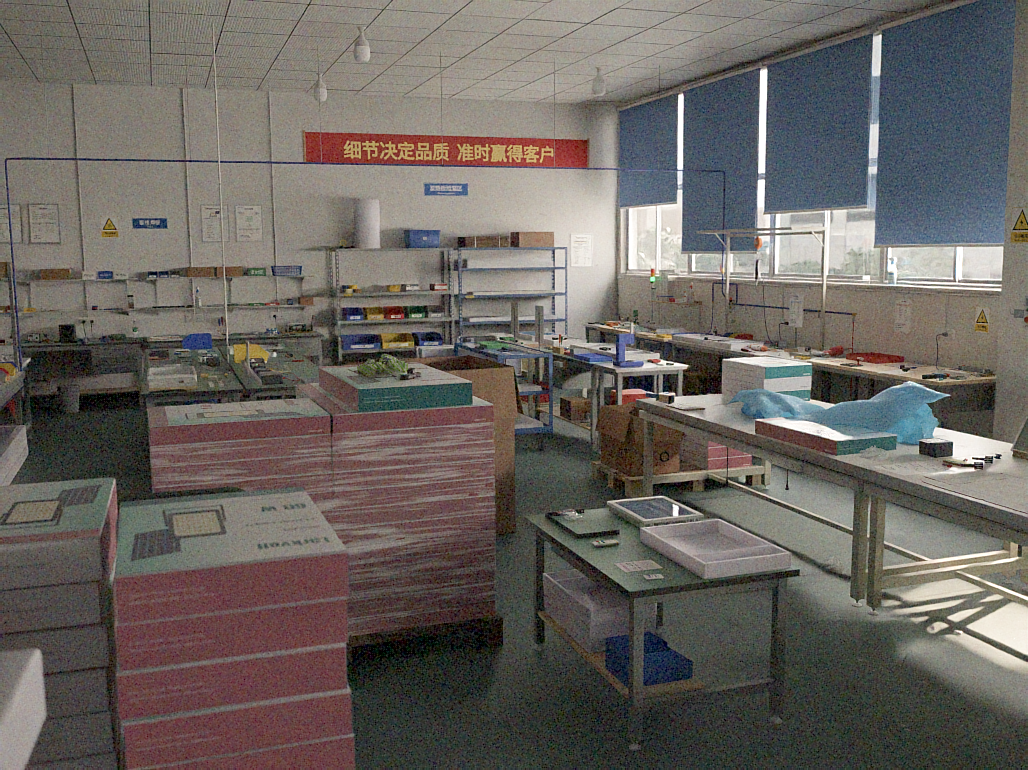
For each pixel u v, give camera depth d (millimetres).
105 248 11862
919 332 8536
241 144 12217
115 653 2119
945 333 8173
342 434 4180
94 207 11766
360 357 13034
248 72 10964
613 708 3892
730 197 11121
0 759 927
